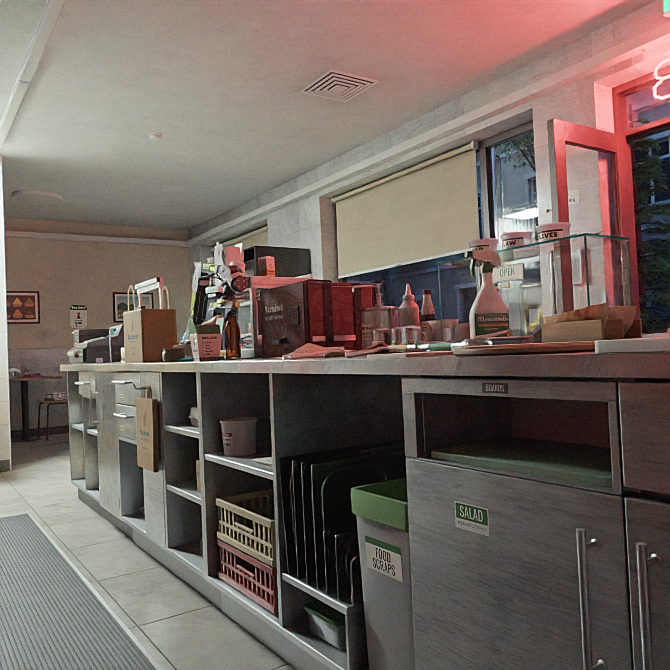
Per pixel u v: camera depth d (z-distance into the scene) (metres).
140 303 4.386
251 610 1.954
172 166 6.107
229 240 8.526
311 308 2.589
